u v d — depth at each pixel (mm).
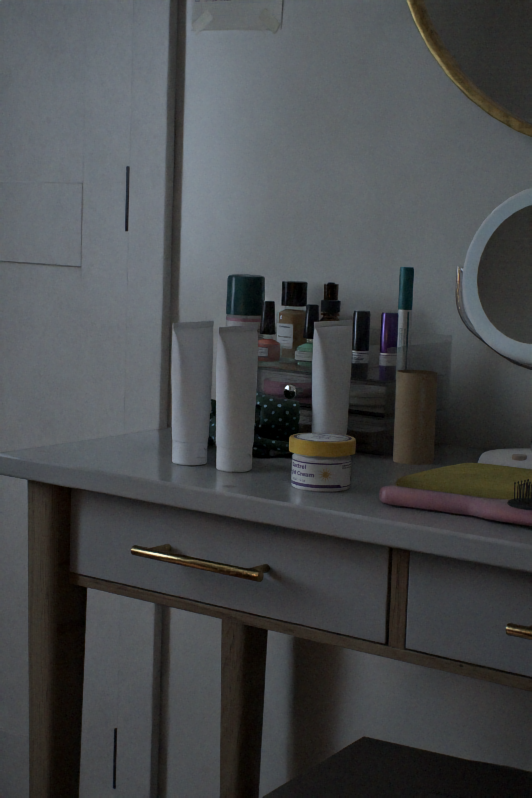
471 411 1908
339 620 1525
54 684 1752
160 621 2229
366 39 1955
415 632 1474
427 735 1984
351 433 1850
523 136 1837
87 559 1721
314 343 1756
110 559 1700
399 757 1636
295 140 2031
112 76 2210
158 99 2139
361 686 2038
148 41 2141
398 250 1952
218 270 2124
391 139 1945
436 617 1459
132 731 2263
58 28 2272
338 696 2062
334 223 2005
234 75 2081
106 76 2217
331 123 1996
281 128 2043
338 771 1590
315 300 2033
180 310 2169
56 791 1770
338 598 1524
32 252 2332
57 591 1735
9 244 2359
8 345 2386
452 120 1892
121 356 2243
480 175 1875
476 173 1878
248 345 1663
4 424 2405
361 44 1960
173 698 2235
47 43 2288
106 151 2228
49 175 2307
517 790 1555
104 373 2265
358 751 1650
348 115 1980
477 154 1875
